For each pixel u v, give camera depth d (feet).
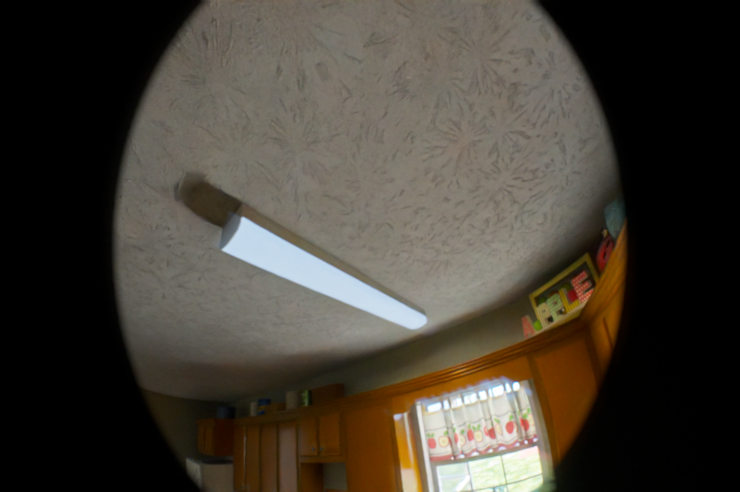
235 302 3.436
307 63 1.330
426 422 6.030
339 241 2.690
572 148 2.094
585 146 2.084
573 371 3.610
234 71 1.276
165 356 5.148
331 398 7.264
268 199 2.068
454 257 3.391
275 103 1.471
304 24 1.176
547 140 1.995
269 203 2.105
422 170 2.090
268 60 1.275
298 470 6.854
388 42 1.309
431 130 1.800
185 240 2.268
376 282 3.590
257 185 1.935
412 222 2.630
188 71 1.200
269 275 3.008
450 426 5.517
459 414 5.466
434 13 1.215
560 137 1.980
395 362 7.094
